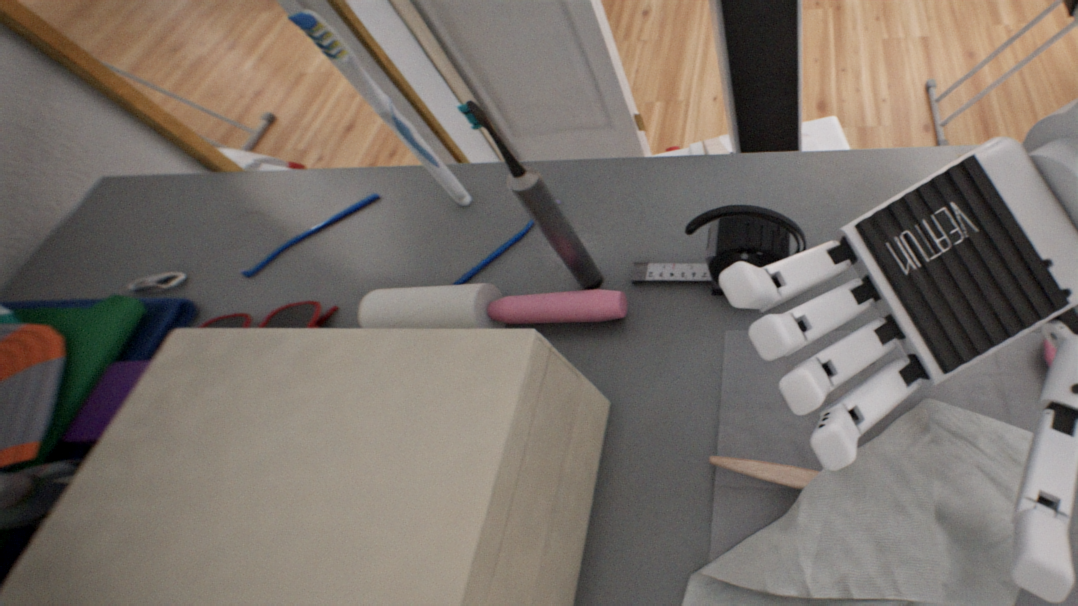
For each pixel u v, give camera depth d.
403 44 1.072
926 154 0.473
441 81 1.188
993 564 0.296
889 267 0.195
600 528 0.339
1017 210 0.195
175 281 0.476
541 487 0.277
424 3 1.107
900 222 0.196
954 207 0.194
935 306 0.193
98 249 0.518
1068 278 0.192
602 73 1.279
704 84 1.897
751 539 0.319
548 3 1.123
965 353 0.190
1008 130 1.639
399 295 0.393
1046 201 0.194
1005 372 0.364
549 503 0.286
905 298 0.194
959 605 0.297
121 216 0.539
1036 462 0.170
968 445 0.340
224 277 0.483
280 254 0.490
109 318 0.415
